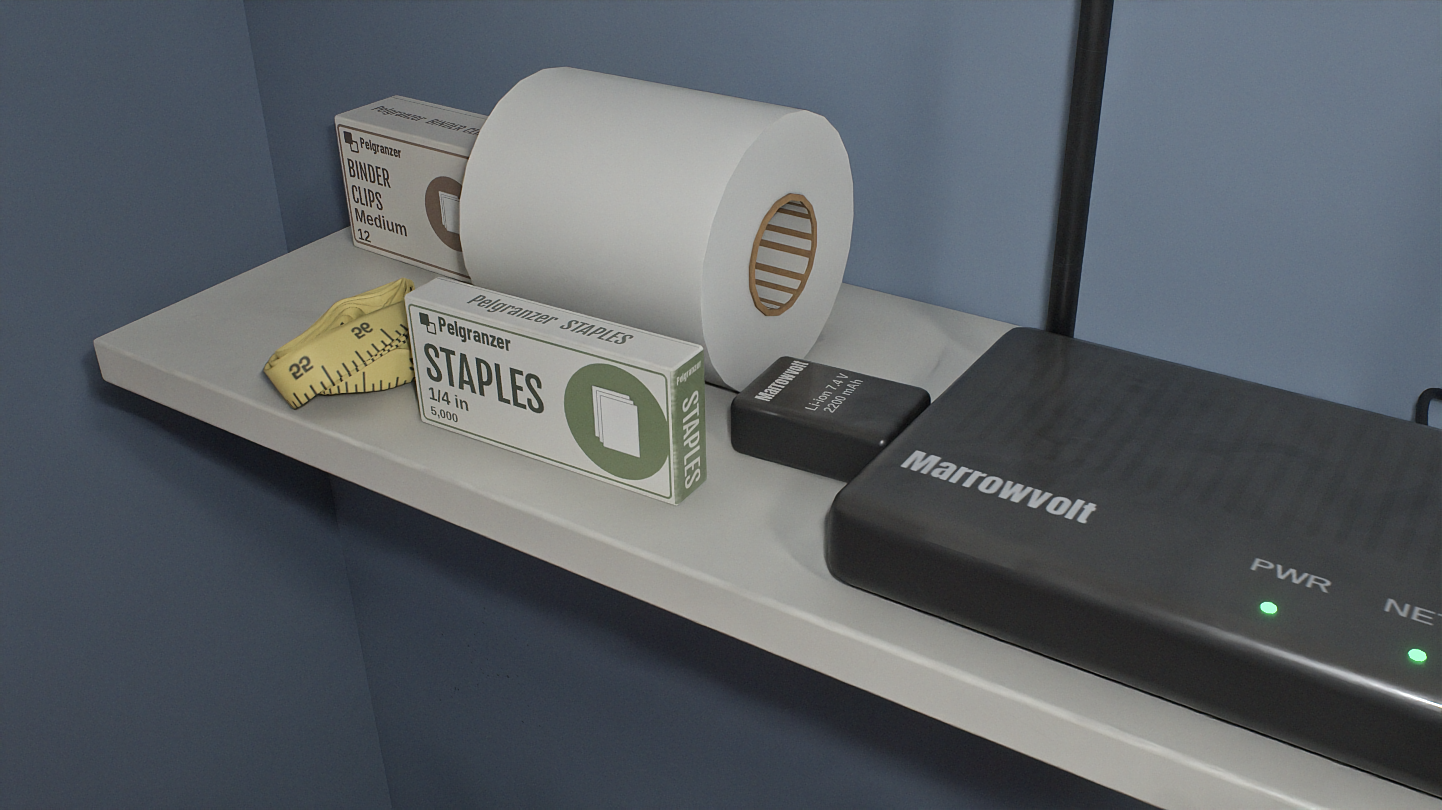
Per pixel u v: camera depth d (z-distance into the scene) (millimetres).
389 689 912
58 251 648
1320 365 466
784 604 376
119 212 671
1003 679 347
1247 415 396
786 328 483
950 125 506
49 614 696
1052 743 342
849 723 675
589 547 411
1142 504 356
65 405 673
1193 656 319
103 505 708
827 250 492
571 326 420
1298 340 467
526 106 474
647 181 439
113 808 765
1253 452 378
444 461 444
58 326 659
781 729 706
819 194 476
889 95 515
